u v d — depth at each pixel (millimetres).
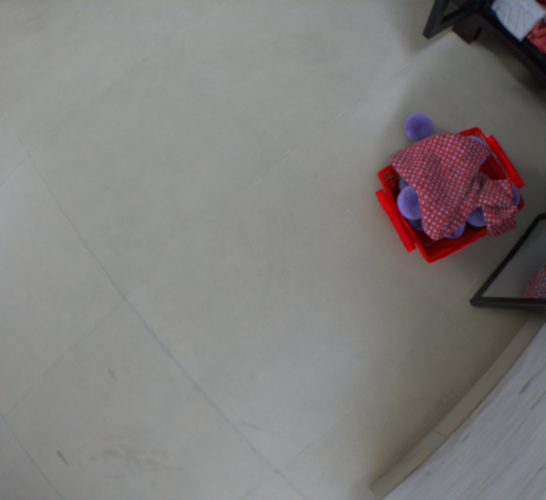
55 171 1200
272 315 1101
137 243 1146
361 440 1027
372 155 1194
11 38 1356
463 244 1027
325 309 1103
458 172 1030
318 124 1217
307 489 999
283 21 1308
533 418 657
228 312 1104
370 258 1130
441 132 1211
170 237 1149
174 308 1107
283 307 1106
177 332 1094
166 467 1014
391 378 1062
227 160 1195
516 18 1029
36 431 1027
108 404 1051
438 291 1109
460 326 1087
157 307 1108
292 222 1154
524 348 959
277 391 1059
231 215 1160
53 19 1362
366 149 1198
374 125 1215
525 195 1167
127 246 1145
